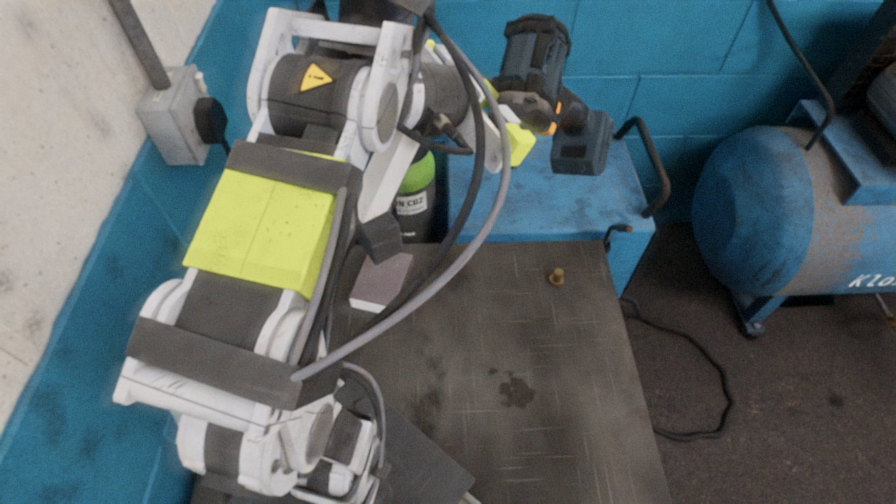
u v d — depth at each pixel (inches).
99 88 19.32
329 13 48.94
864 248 48.07
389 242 18.58
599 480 23.82
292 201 10.34
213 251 10.03
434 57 17.22
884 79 45.58
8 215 14.98
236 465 10.43
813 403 59.55
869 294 68.81
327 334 15.21
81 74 18.29
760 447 56.54
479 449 24.74
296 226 10.11
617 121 60.63
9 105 15.04
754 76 55.82
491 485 23.73
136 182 21.94
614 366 27.34
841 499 53.04
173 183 24.85
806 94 57.85
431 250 32.18
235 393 8.79
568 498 23.36
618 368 27.27
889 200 46.44
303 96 11.11
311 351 9.13
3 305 14.73
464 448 24.77
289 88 11.15
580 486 23.67
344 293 30.25
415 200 45.17
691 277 70.73
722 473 54.91
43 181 16.41
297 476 12.03
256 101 11.49
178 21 25.53
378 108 11.19
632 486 23.64
